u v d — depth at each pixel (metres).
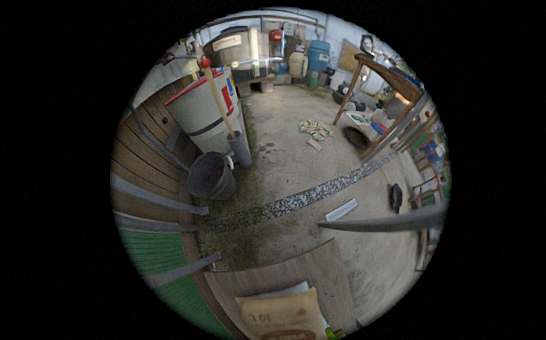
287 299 0.174
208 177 0.605
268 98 1.248
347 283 0.246
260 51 0.670
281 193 0.664
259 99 1.235
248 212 0.608
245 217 0.597
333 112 1.155
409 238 0.410
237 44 0.437
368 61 0.216
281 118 1.002
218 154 0.499
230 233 0.543
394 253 0.395
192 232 0.484
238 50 0.528
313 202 0.647
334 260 0.312
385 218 0.160
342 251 0.496
